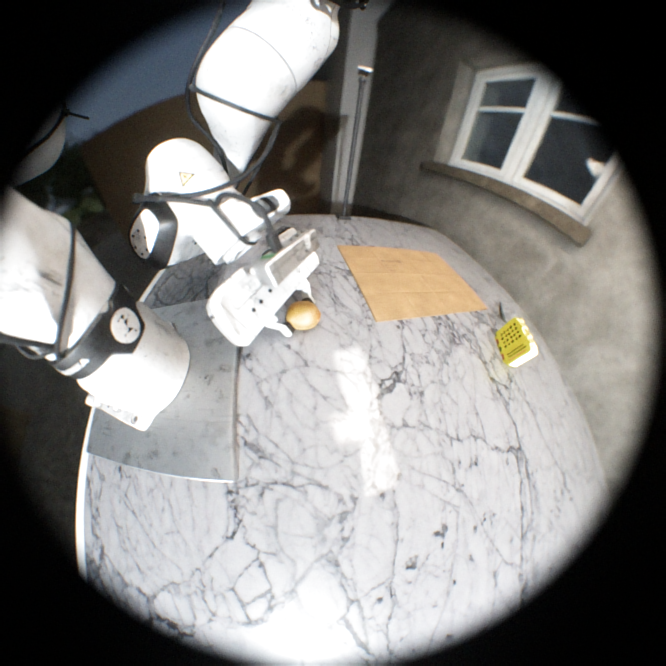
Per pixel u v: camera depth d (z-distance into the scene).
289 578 0.064
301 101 1.268
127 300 0.108
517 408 0.183
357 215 2.006
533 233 0.321
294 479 0.142
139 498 0.081
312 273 0.362
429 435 0.174
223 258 0.180
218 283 0.326
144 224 0.112
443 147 0.588
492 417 0.180
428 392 0.212
